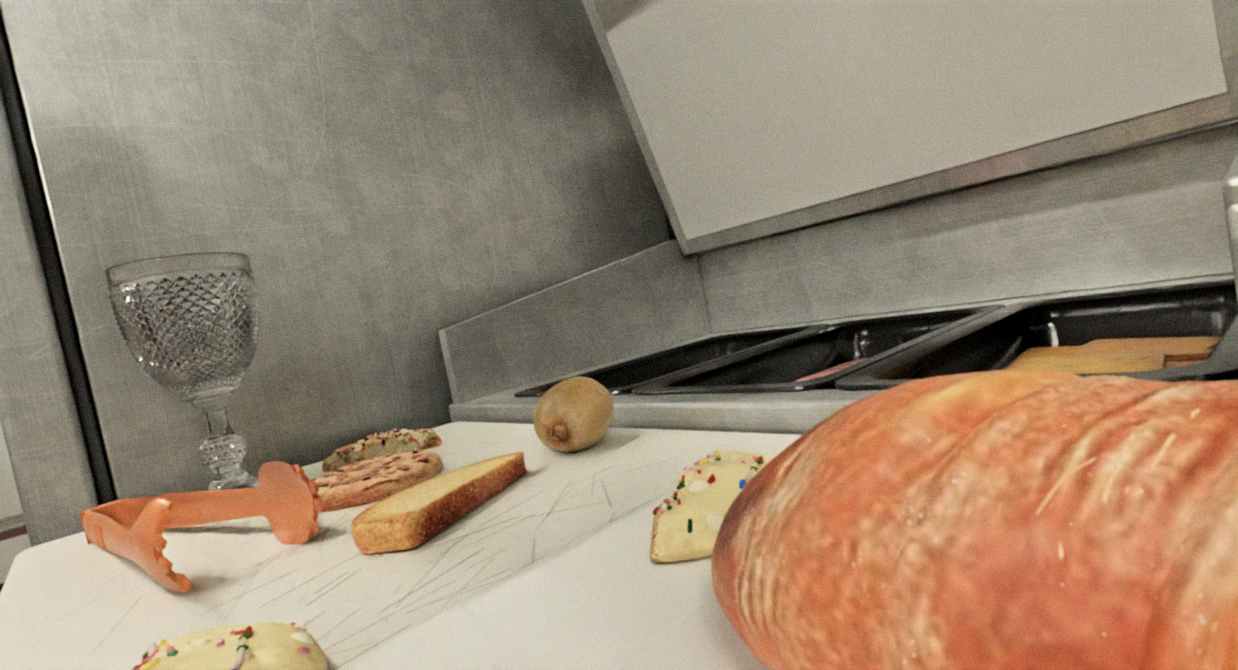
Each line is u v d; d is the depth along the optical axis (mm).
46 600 306
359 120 700
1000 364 492
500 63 824
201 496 370
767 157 735
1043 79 532
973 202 639
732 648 153
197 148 599
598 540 242
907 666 87
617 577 207
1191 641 69
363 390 678
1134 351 431
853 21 609
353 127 695
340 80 690
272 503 336
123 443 545
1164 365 391
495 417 601
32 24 530
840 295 765
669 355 760
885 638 90
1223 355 264
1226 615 68
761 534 117
